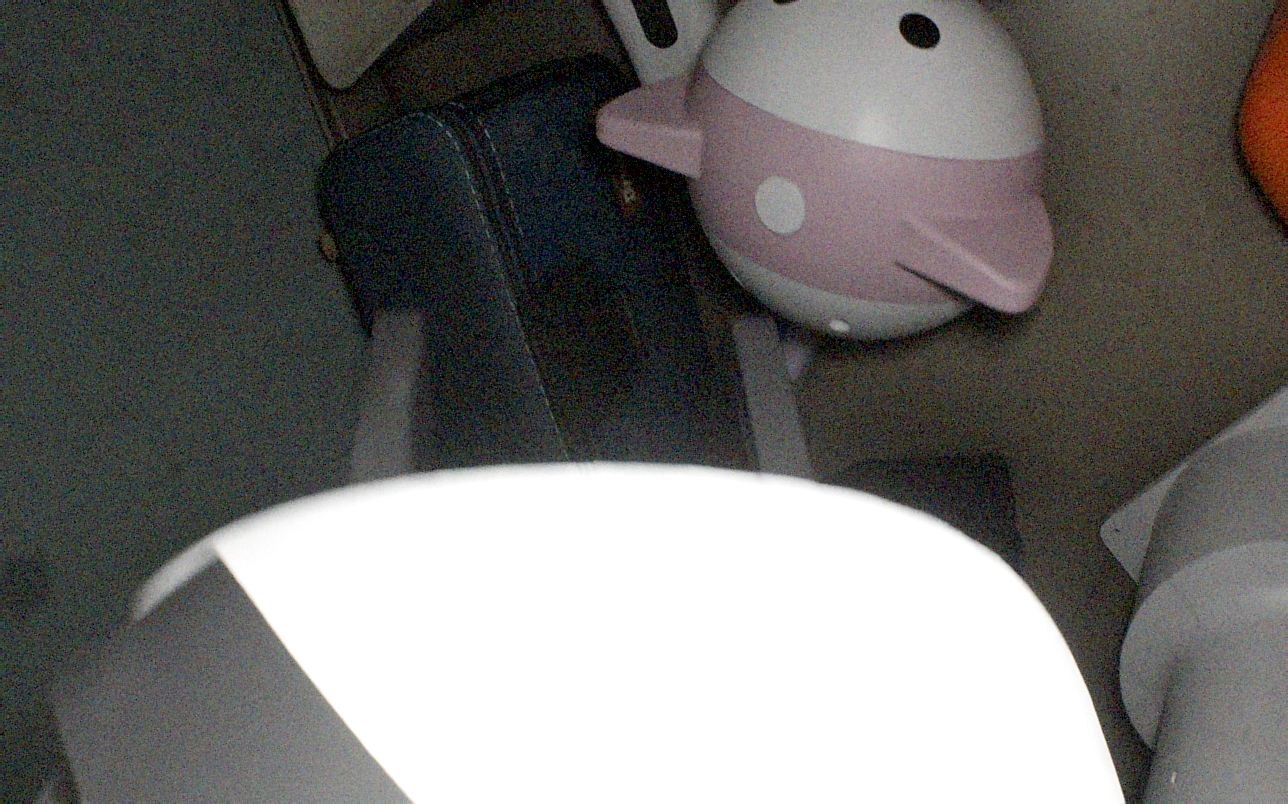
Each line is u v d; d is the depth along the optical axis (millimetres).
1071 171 286
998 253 211
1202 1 229
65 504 350
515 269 332
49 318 347
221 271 420
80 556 354
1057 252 305
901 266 227
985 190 218
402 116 320
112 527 367
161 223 392
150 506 384
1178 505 287
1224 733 205
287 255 451
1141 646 275
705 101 241
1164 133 257
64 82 352
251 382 433
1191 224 266
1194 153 253
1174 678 255
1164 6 236
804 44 216
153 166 387
